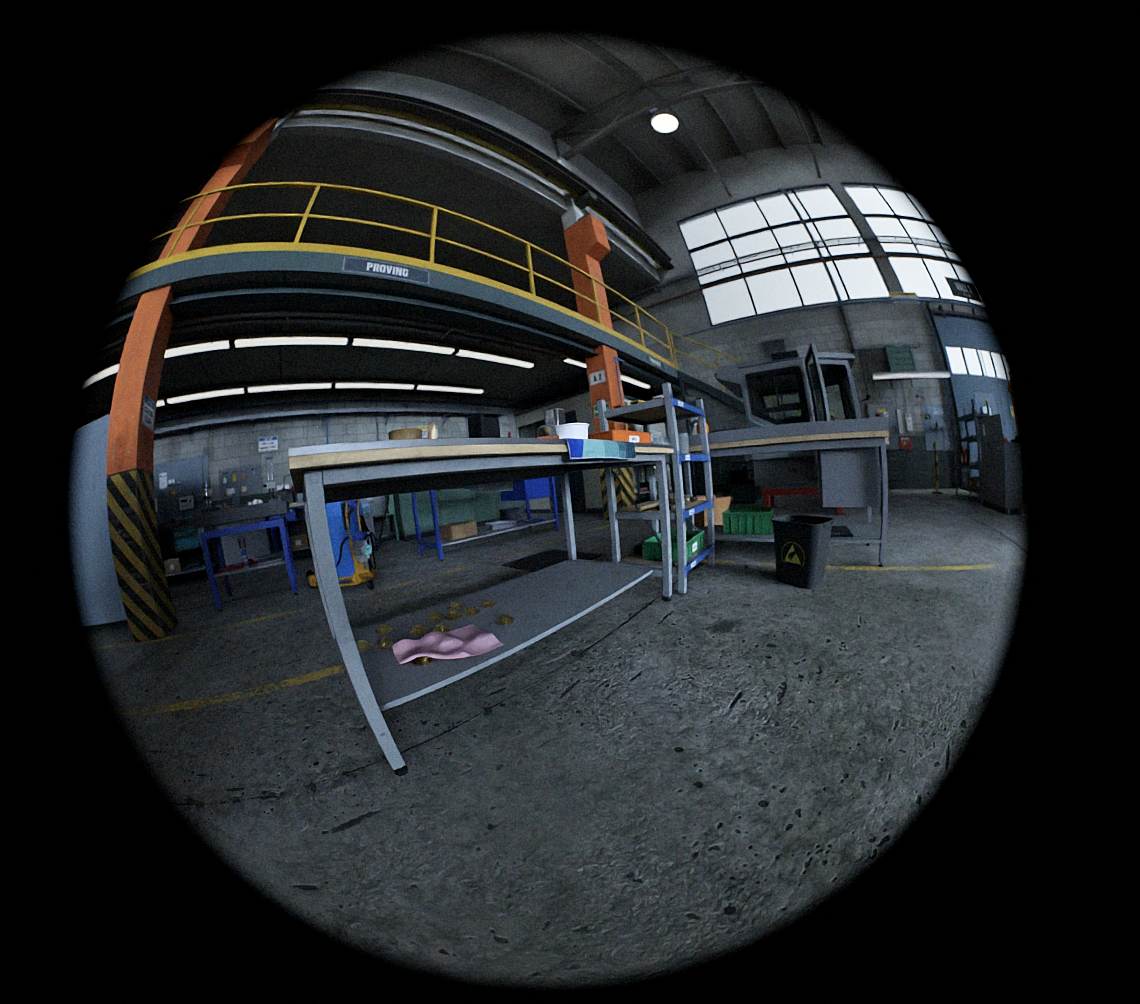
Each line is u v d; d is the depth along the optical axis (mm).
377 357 3796
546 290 7575
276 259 1395
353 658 558
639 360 5344
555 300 8180
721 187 4804
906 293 2505
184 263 690
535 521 4282
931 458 3156
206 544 1597
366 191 1794
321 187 1444
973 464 1598
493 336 3696
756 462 3556
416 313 2743
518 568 2690
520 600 1444
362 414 4897
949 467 2775
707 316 6524
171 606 1178
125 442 715
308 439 4294
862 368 4063
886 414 3784
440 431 6150
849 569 1401
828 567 1534
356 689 552
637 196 6659
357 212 3280
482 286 2927
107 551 666
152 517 1080
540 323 3698
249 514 1896
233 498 1856
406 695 728
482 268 6170
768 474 3460
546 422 1382
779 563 1533
